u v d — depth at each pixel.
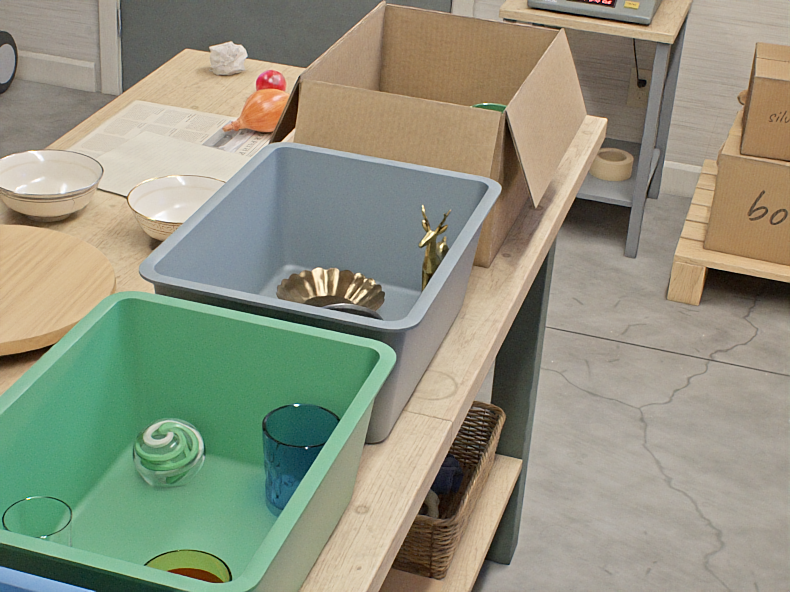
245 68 2.513
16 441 1.281
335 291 1.804
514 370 2.533
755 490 2.985
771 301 3.723
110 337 1.432
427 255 1.707
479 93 2.185
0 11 4.697
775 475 3.037
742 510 2.921
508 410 2.573
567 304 3.640
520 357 2.518
